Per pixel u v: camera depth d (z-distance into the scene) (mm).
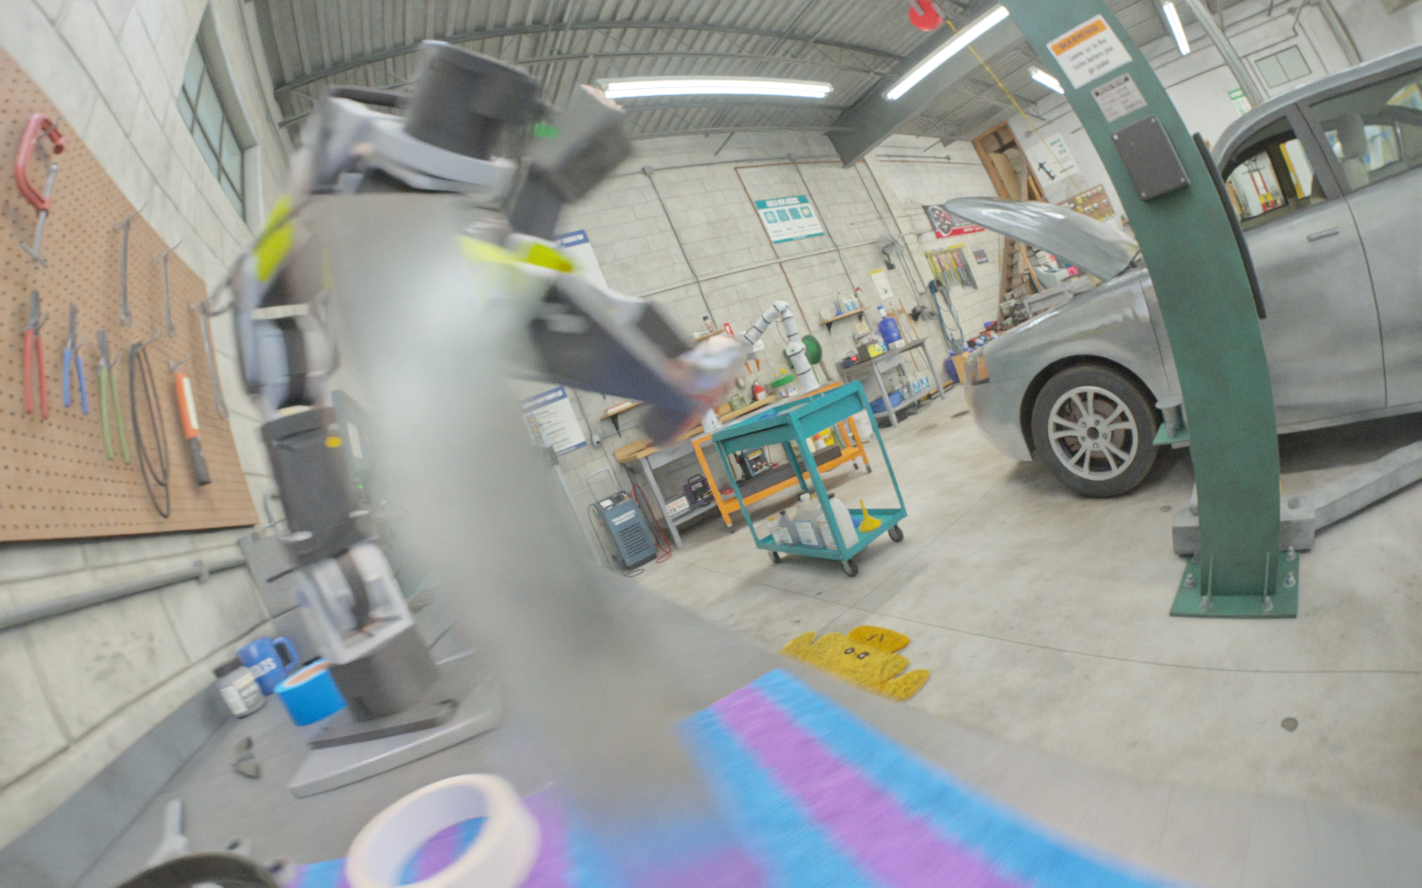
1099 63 672
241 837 180
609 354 147
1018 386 1985
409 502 61
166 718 348
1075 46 697
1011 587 1580
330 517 339
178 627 514
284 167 2259
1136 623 1034
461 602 63
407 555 61
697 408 160
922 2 2921
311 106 2362
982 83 5644
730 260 5395
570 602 77
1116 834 79
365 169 184
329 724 348
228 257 1205
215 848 163
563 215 210
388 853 165
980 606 1574
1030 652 1212
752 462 4775
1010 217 1953
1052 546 1677
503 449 75
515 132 214
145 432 557
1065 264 7362
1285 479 959
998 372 2068
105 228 388
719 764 199
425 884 128
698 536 4383
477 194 4272
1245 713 503
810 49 4233
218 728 470
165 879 80
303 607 333
